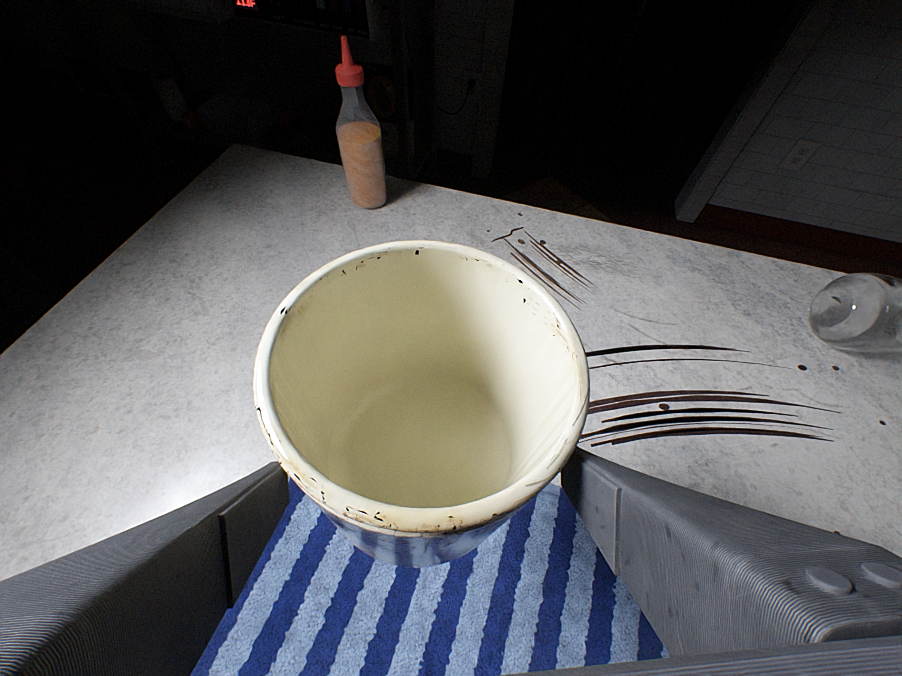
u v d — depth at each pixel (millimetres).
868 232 1827
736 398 409
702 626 61
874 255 1906
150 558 61
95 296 437
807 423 398
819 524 344
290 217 527
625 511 84
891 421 405
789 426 395
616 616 295
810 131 1573
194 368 395
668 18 1576
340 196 557
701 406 402
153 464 341
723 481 361
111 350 401
